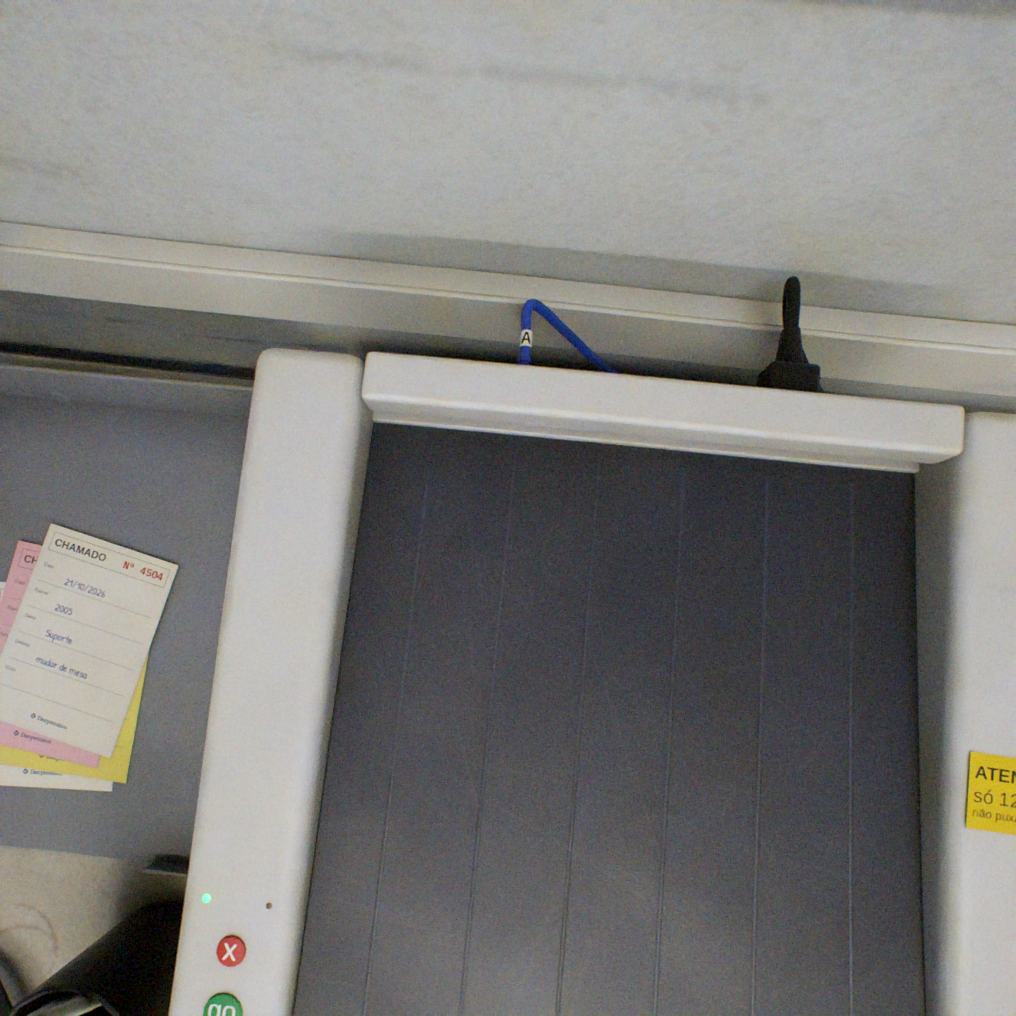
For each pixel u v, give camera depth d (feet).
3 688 1.374
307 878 0.783
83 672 1.373
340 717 0.832
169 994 1.130
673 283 1.136
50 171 1.036
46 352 1.864
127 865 1.354
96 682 1.370
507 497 0.881
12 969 1.340
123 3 0.726
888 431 0.789
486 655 0.844
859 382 1.430
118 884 1.351
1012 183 0.829
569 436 0.885
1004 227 0.907
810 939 0.778
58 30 0.773
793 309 1.011
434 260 1.155
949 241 0.946
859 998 0.766
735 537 0.867
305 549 0.792
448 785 0.815
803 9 0.641
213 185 1.017
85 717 1.364
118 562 1.394
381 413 0.894
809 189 0.874
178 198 1.062
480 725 0.828
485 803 0.811
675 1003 0.767
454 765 0.819
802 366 0.986
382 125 0.851
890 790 0.807
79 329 1.664
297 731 0.772
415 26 0.706
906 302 1.108
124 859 1.355
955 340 1.134
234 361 1.759
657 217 0.967
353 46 0.740
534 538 0.870
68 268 1.225
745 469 0.884
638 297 1.154
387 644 0.848
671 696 0.830
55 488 1.420
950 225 0.913
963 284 1.042
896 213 0.901
